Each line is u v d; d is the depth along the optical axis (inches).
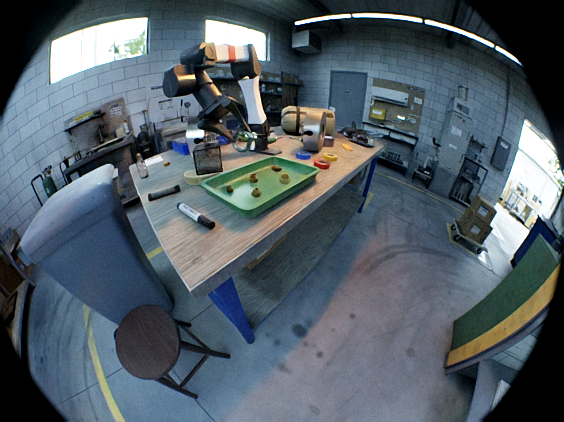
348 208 56.55
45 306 17.92
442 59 47.06
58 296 24.29
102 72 35.45
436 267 42.00
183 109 84.91
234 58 13.46
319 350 28.33
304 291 40.64
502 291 11.46
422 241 53.05
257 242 11.50
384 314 33.09
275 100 137.50
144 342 14.36
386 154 128.20
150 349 13.84
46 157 29.28
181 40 56.35
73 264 12.63
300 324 33.57
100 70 33.78
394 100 93.38
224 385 21.88
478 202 39.08
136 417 10.17
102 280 17.47
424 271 41.65
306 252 40.80
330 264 47.41
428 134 91.65
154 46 47.95
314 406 18.42
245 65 16.31
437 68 55.35
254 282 34.01
